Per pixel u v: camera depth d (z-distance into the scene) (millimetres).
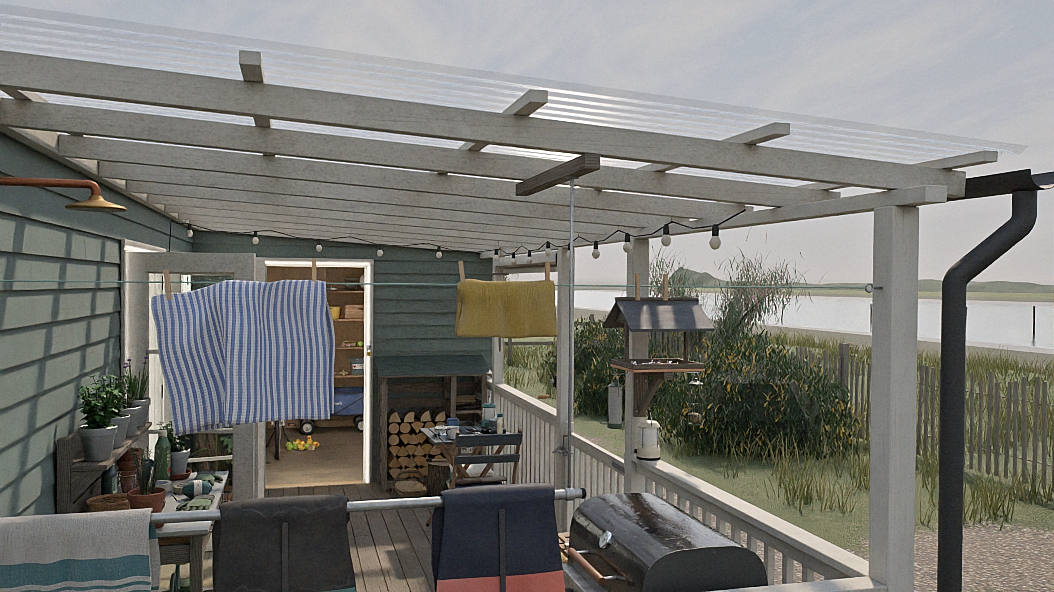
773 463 8700
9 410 2658
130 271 4357
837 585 2444
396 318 7760
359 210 4454
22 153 2769
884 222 2462
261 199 4326
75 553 2028
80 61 1894
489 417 6402
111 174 3585
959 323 2400
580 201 3477
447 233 5849
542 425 6023
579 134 2201
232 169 3125
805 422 9154
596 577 2592
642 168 3000
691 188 2940
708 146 2296
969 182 2531
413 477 7526
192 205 4820
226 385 1963
